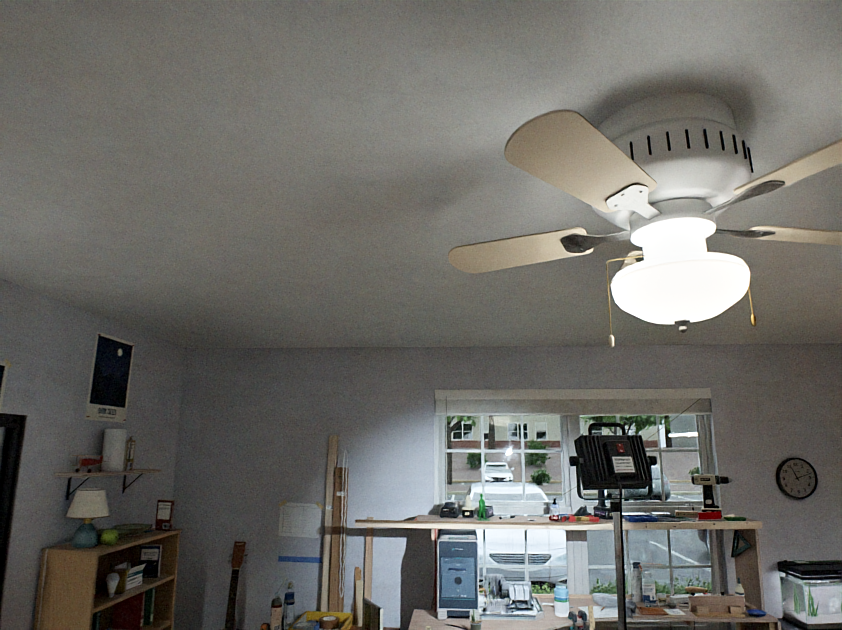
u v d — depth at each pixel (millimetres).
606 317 2878
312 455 3641
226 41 918
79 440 2739
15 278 2259
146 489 3337
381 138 1221
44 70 979
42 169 1346
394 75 1009
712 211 1045
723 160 1000
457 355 3727
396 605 3379
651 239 1102
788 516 3322
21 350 2366
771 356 3564
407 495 3534
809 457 3394
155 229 1739
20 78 998
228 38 911
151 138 1215
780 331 3194
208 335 3432
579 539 3437
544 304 2627
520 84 1030
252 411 3742
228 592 3470
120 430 2890
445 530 3281
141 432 3301
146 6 837
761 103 1065
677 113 1042
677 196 1059
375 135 1209
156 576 3008
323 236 1797
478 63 974
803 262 1991
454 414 3627
